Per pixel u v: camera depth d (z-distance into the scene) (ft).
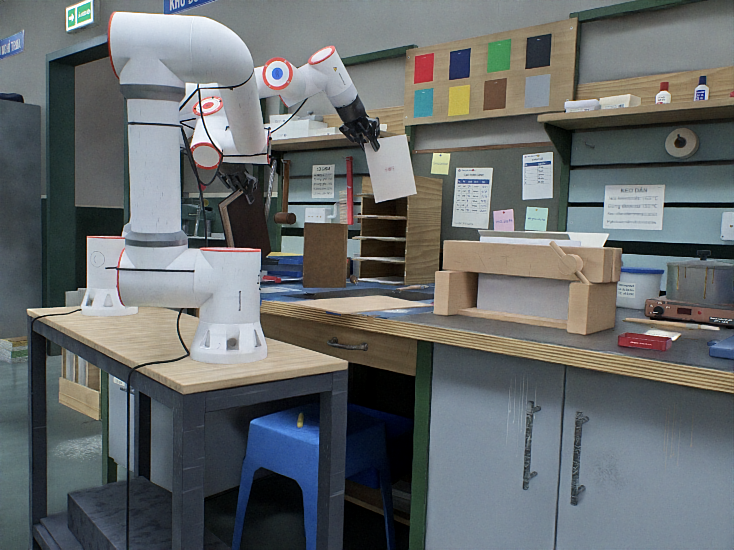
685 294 4.761
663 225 6.025
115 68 3.686
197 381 3.456
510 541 4.145
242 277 3.949
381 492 6.194
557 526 3.931
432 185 7.405
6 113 14.472
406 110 7.863
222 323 3.938
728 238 5.561
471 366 4.286
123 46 3.610
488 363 4.200
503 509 4.170
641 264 6.169
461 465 4.368
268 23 9.734
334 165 8.753
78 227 25.797
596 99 6.402
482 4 7.342
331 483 4.091
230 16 10.322
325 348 5.176
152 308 6.208
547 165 6.791
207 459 6.746
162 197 3.848
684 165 6.019
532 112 6.785
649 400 3.546
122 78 3.704
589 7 6.543
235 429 7.001
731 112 5.372
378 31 8.349
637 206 6.169
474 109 7.241
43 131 14.989
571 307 4.123
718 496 3.338
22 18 15.505
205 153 4.941
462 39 7.309
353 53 8.645
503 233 5.225
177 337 4.726
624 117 5.767
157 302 3.966
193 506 3.467
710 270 4.662
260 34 9.864
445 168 7.627
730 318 4.537
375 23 8.377
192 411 3.416
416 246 7.260
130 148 3.817
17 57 15.784
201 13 10.823
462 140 7.585
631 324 4.637
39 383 5.895
